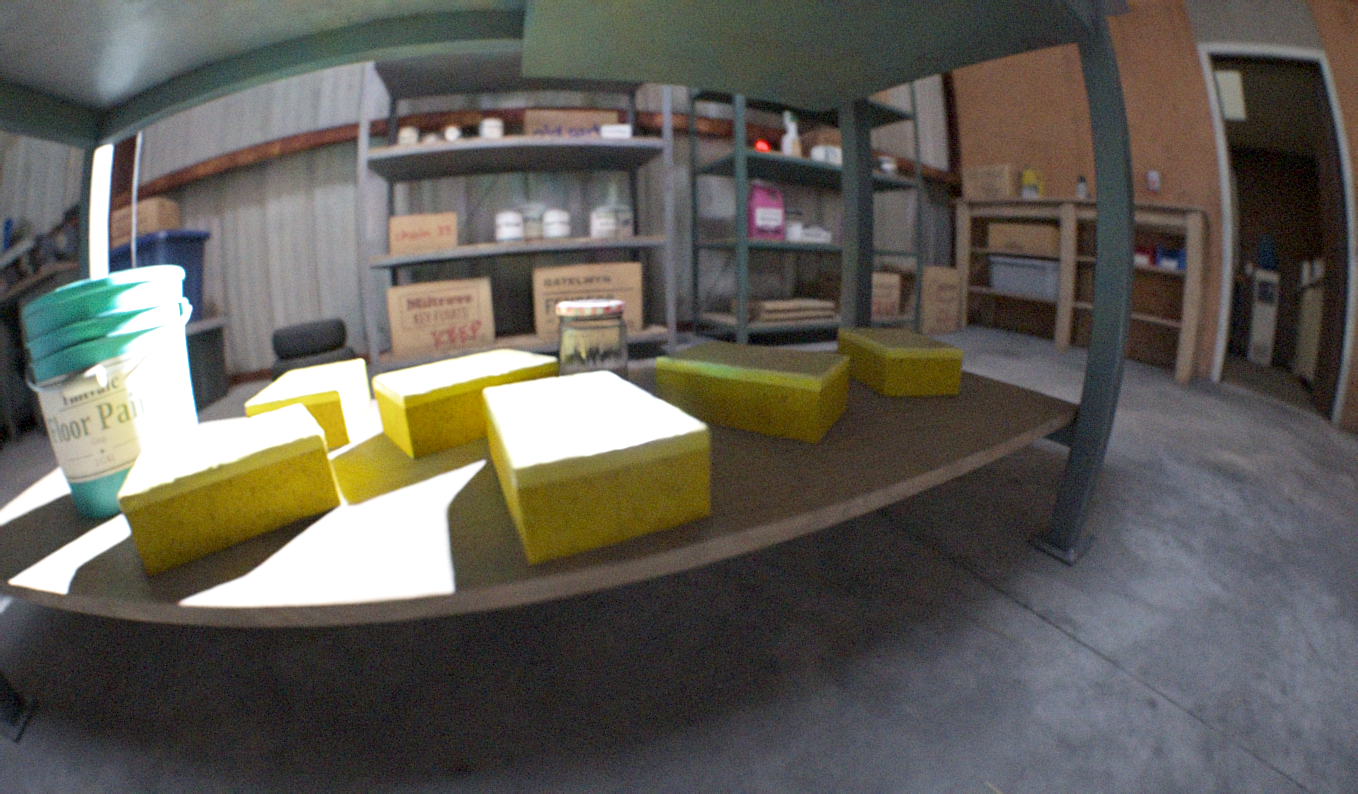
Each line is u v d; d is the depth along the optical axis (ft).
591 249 6.166
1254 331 6.516
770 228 6.526
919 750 0.925
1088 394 1.505
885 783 0.847
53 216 2.457
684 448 0.936
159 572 0.549
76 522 0.546
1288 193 4.081
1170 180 4.640
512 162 5.565
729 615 1.612
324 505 0.955
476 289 5.226
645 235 8.086
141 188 3.494
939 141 10.079
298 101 4.969
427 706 1.105
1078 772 0.638
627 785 0.923
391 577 0.751
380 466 1.249
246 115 4.574
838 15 1.293
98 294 0.585
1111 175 1.194
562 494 0.830
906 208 10.232
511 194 6.961
